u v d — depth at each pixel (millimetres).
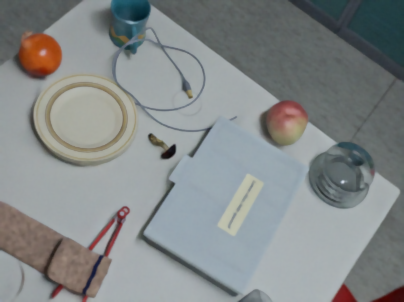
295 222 1163
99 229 1088
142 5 1249
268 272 1107
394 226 2054
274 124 1189
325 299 1103
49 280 1032
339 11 2303
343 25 2335
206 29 2299
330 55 2348
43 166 1124
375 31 2258
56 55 1166
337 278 1126
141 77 1252
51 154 1138
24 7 2198
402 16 2146
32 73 1175
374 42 2297
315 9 2368
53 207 1092
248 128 1241
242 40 2306
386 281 1957
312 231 1161
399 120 2263
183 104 1240
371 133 2214
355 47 2383
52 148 1106
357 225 1183
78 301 1024
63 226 1079
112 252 1073
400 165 2172
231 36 2305
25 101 1180
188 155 1188
